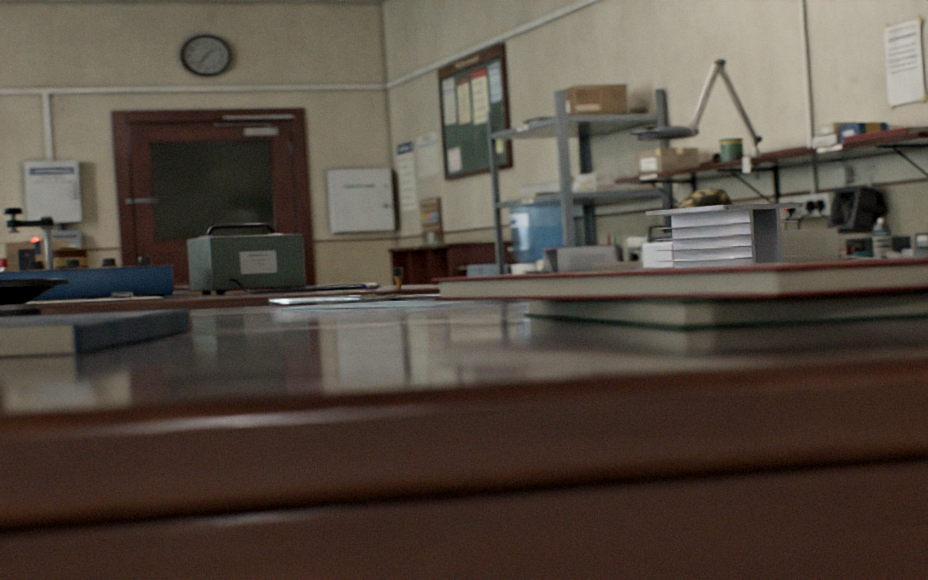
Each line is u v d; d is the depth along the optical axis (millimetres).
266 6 11237
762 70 6573
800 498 428
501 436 399
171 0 11040
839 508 431
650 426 409
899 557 435
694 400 412
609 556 414
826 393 421
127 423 378
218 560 389
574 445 403
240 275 3228
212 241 3210
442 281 879
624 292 729
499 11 9302
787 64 6389
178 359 594
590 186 7483
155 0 11013
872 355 445
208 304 2638
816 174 6235
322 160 11328
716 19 6905
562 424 403
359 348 619
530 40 8889
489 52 9414
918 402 428
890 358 434
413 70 10872
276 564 392
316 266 11310
